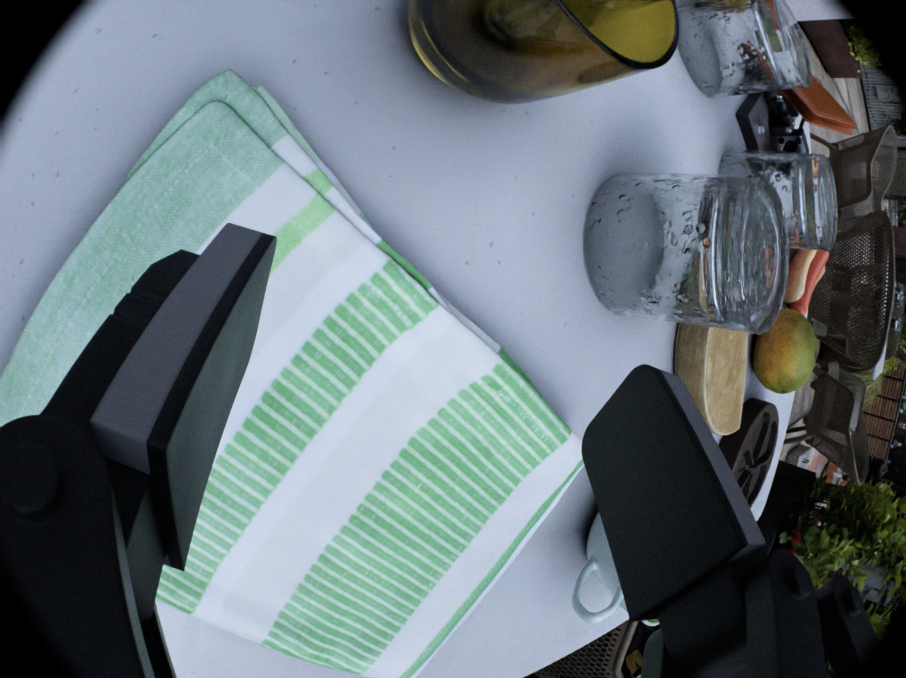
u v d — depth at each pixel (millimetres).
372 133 161
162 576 134
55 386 103
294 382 154
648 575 57
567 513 264
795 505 2144
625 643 569
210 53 120
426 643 195
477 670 257
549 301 223
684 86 261
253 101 119
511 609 258
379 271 156
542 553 260
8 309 97
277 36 131
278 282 145
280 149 132
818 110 260
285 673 181
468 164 186
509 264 206
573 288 231
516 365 201
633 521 64
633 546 62
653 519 61
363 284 157
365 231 154
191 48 116
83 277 101
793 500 2237
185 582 139
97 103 102
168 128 107
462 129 181
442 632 197
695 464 57
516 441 202
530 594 264
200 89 107
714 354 277
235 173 125
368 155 162
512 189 200
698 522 53
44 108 89
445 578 199
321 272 152
